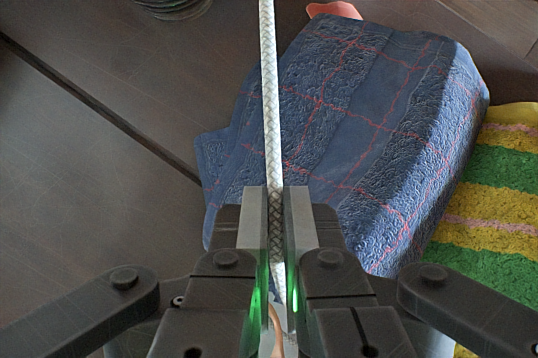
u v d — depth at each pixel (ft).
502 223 0.750
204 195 0.969
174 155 0.988
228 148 0.944
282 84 0.896
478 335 0.245
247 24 1.001
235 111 0.948
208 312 0.234
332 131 0.835
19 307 0.972
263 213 0.379
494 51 0.999
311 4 0.978
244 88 0.959
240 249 0.321
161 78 0.995
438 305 0.264
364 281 0.286
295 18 1.002
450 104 0.776
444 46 0.817
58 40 0.999
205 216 0.900
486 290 0.276
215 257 0.303
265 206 0.391
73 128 0.990
